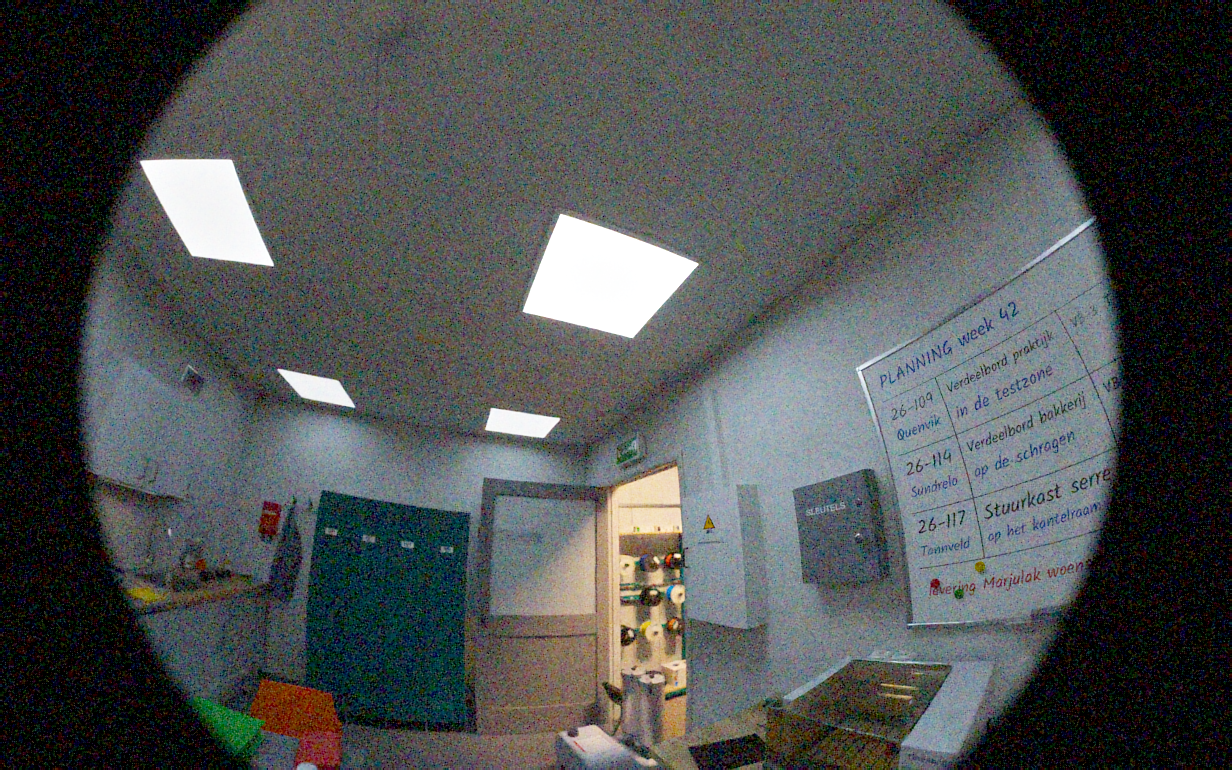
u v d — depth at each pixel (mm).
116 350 679
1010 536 422
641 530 3061
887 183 775
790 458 1223
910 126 576
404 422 2854
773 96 620
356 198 861
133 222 545
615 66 597
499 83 618
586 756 1106
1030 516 386
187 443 1138
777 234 1057
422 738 1373
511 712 1727
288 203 802
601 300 1412
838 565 836
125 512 708
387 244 1070
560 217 1021
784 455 1255
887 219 888
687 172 872
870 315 964
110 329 620
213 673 808
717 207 981
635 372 2021
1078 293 306
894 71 454
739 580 1158
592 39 531
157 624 540
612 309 1467
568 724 1791
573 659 2074
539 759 1366
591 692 1979
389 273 1209
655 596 2853
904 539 709
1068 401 338
